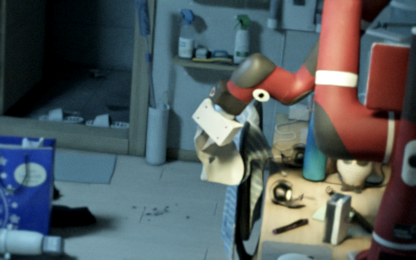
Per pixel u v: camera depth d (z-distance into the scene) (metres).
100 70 6.933
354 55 2.498
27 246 4.028
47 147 4.127
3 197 4.176
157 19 5.156
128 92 6.501
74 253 4.190
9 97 5.638
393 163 2.487
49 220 4.273
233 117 2.834
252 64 2.742
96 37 6.910
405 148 2.419
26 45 5.847
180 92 5.260
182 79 5.238
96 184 4.942
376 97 2.436
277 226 2.776
